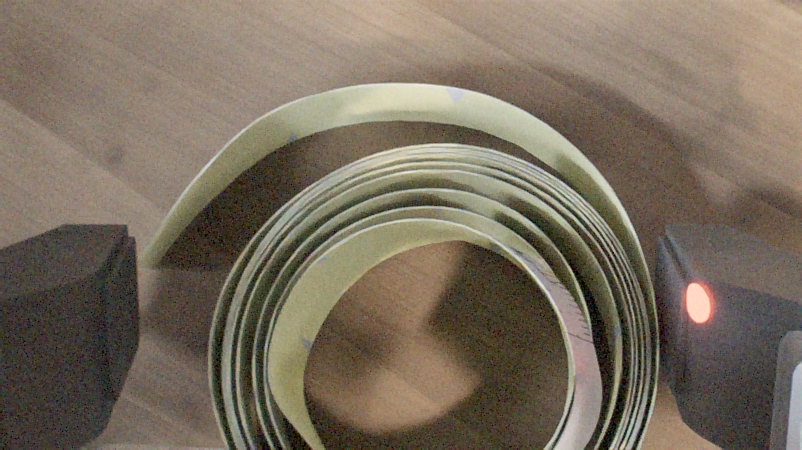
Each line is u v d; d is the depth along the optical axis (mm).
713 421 187
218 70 224
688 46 230
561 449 181
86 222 215
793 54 230
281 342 197
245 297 199
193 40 225
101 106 221
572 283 204
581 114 225
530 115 209
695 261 189
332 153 220
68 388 176
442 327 213
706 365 186
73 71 222
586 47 229
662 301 201
